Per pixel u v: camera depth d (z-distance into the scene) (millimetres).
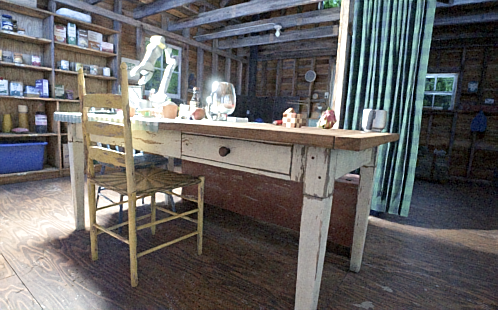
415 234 1929
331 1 7800
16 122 2813
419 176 4000
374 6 2009
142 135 1181
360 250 1367
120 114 1402
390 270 1423
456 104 4102
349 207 1509
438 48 4144
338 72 2209
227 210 2229
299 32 4258
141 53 3939
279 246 1643
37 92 2812
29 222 1730
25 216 1820
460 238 1886
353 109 2189
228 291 1183
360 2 2068
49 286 1118
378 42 2018
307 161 722
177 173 1501
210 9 4982
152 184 1238
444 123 4340
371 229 1988
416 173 4020
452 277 1370
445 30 3638
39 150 2750
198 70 5032
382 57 2019
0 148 2470
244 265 1406
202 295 1145
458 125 4230
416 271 1421
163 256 1443
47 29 2805
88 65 3204
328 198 724
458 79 4055
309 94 5498
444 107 4172
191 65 4948
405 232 1959
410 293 1225
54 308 993
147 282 1207
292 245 1666
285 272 1361
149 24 4131
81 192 1655
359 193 1340
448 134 4321
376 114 1220
